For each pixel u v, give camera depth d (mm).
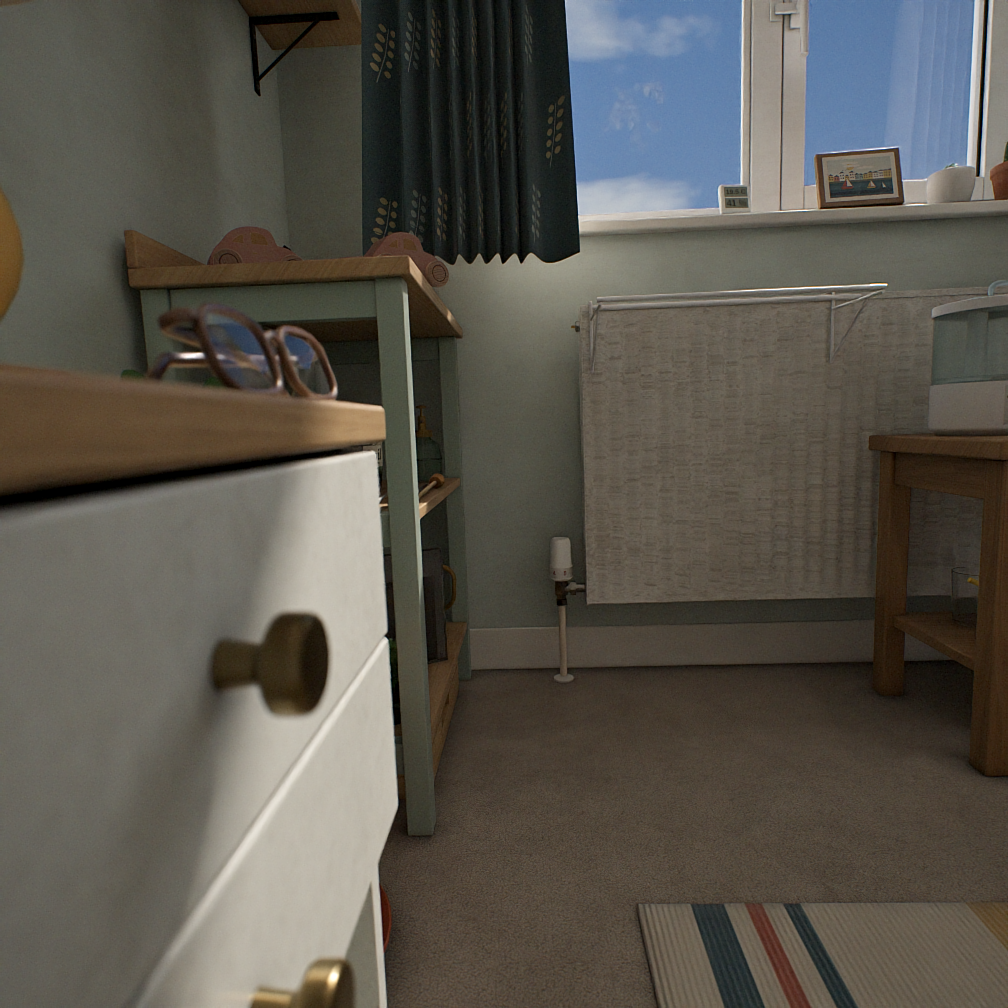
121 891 141
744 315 1267
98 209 768
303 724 252
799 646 1440
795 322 1270
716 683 1354
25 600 117
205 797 177
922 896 741
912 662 1427
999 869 780
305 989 195
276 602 229
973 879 765
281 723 230
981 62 1472
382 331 801
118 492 151
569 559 1361
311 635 183
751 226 1326
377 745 364
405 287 812
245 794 201
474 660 1474
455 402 1346
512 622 1468
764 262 1350
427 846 862
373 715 357
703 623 1446
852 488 1299
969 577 1055
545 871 806
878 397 1280
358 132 1350
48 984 120
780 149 1489
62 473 125
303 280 794
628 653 1457
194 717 173
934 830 856
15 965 112
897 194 1300
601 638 1455
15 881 113
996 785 953
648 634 1450
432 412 1416
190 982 167
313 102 1346
